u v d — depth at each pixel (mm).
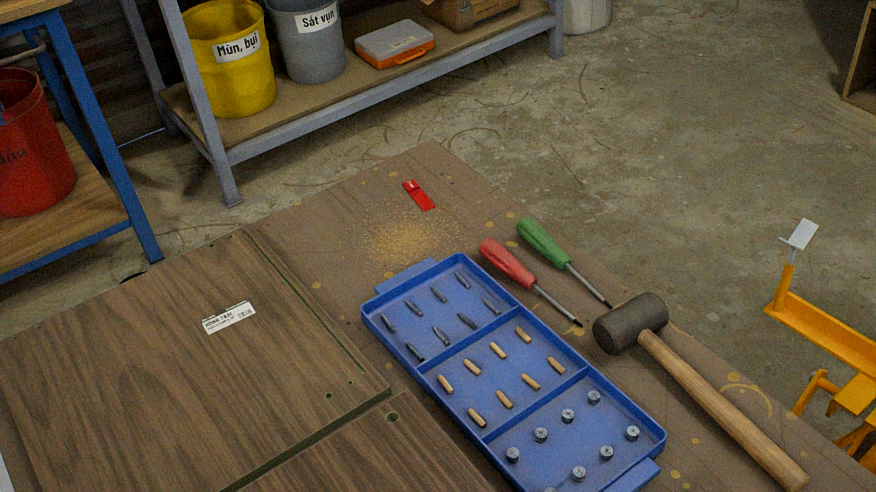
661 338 1110
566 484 947
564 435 997
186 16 2635
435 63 2918
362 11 3388
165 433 1016
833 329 1490
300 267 1254
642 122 2887
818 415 1940
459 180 1395
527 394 1046
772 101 2942
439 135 2894
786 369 2046
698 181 2623
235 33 2750
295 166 2802
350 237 1300
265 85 2668
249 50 2551
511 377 1068
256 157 2854
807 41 3246
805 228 1446
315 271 1245
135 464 984
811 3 3482
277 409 1034
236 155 2575
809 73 3069
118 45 2872
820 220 2453
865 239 2381
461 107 3022
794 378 2024
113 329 1153
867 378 1437
